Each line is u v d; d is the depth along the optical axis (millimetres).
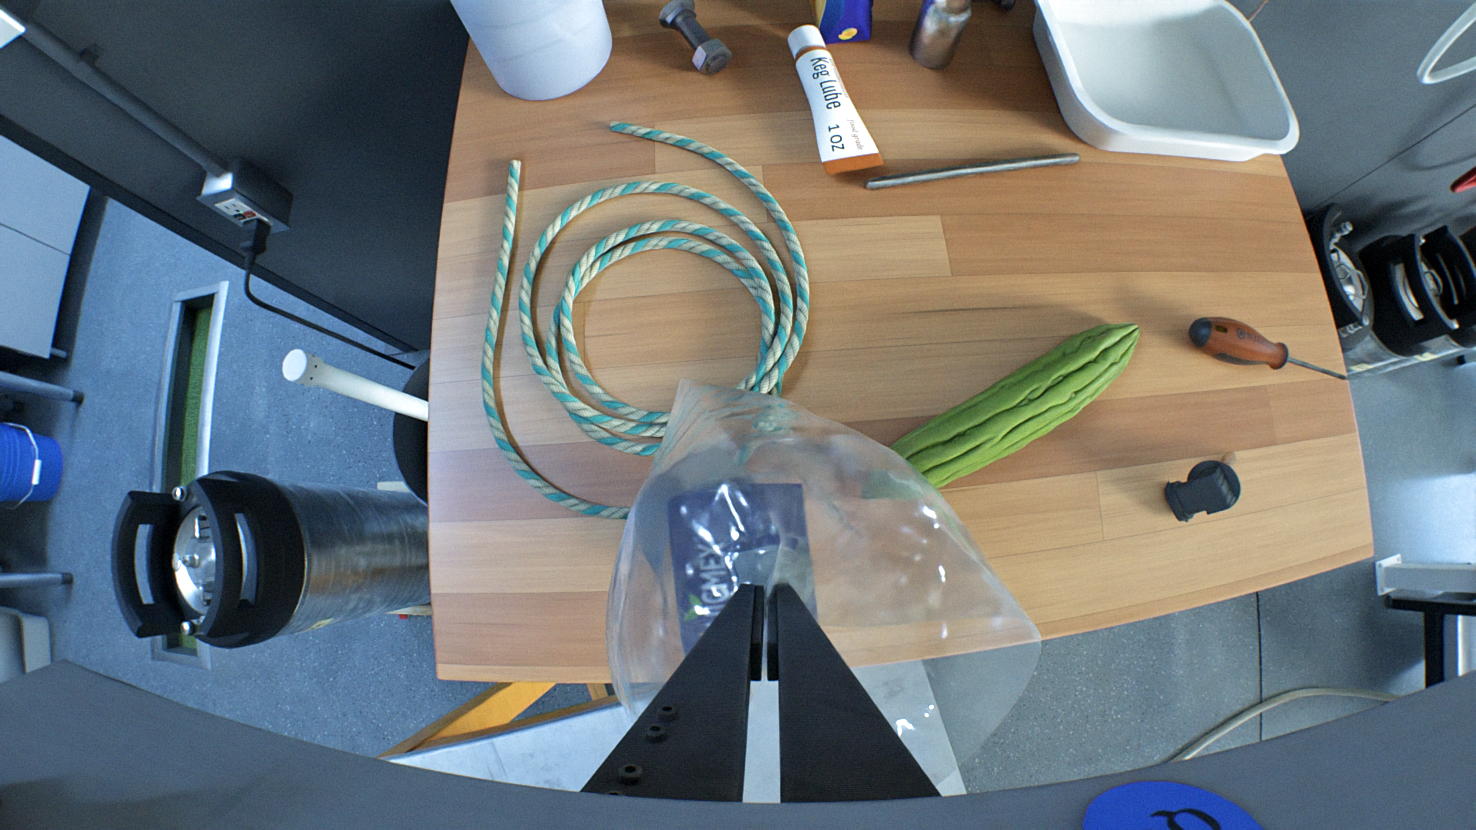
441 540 303
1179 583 290
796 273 323
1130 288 325
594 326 324
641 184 333
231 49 374
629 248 326
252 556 546
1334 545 290
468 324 326
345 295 921
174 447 1294
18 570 1161
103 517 1196
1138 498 300
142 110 384
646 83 356
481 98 358
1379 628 1083
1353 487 297
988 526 300
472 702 559
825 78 329
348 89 464
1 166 969
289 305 1299
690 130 348
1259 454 303
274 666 1126
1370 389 1210
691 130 348
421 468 774
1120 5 346
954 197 337
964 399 313
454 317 327
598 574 299
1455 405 1193
